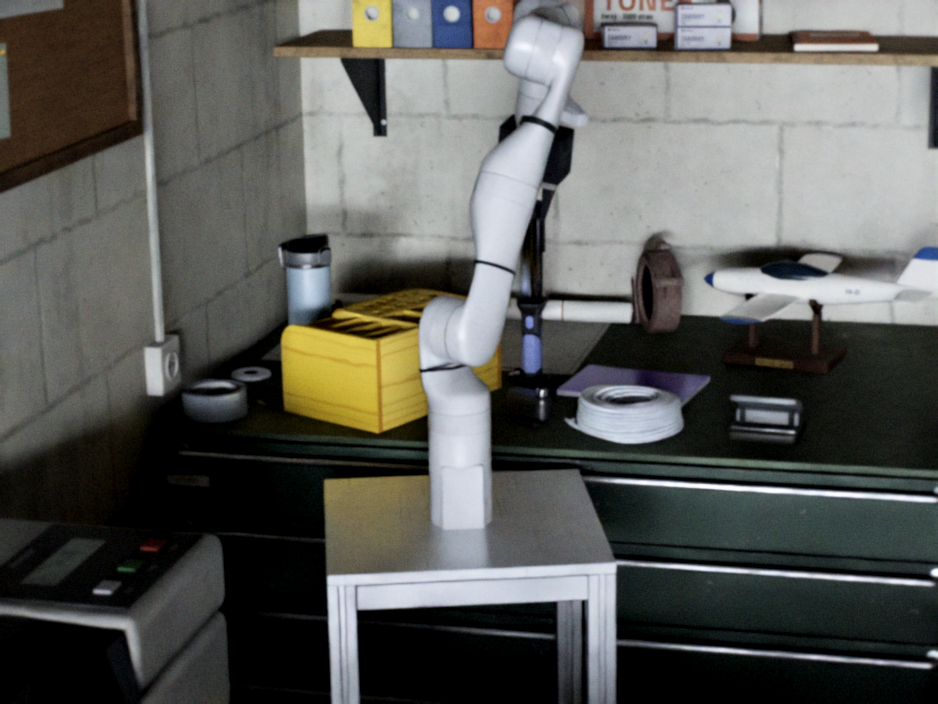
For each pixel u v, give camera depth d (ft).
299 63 13.608
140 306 11.118
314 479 11.106
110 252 10.690
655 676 10.928
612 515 10.754
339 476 11.067
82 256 10.347
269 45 13.002
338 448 11.026
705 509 10.624
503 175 9.522
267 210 13.104
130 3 10.598
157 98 11.224
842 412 11.263
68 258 10.184
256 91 12.800
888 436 10.831
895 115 12.809
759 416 10.911
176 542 8.127
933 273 11.777
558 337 12.908
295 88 13.549
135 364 11.085
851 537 10.477
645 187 13.302
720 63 12.985
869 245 13.054
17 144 9.486
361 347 10.983
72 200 10.200
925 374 11.965
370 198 13.764
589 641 9.366
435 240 13.731
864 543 10.469
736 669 10.809
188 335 11.839
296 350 11.305
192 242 11.837
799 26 12.810
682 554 10.717
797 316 13.281
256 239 12.922
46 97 9.766
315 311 12.010
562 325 13.193
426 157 13.599
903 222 12.966
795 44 11.966
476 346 9.472
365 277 13.915
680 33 12.082
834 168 12.983
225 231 12.365
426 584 9.239
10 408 9.624
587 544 9.507
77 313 10.318
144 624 7.484
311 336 11.207
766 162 13.075
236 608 11.311
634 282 13.206
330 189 13.814
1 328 9.496
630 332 13.013
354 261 13.905
